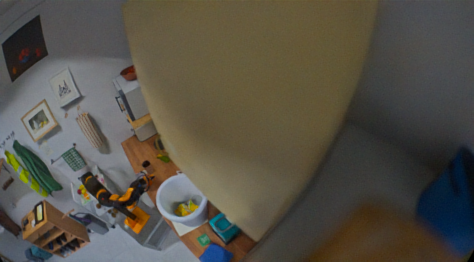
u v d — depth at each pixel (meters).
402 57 0.220
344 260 0.123
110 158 1.537
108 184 1.617
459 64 0.089
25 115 0.594
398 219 0.072
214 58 0.176
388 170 0.257
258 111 0.169
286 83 0.129
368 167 0.272
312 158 0.146
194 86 0.240
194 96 0.256
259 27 0.118
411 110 0.248
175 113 0.368
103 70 1.132
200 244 0.878
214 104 0.224
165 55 0.264
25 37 0.369
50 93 0.786
